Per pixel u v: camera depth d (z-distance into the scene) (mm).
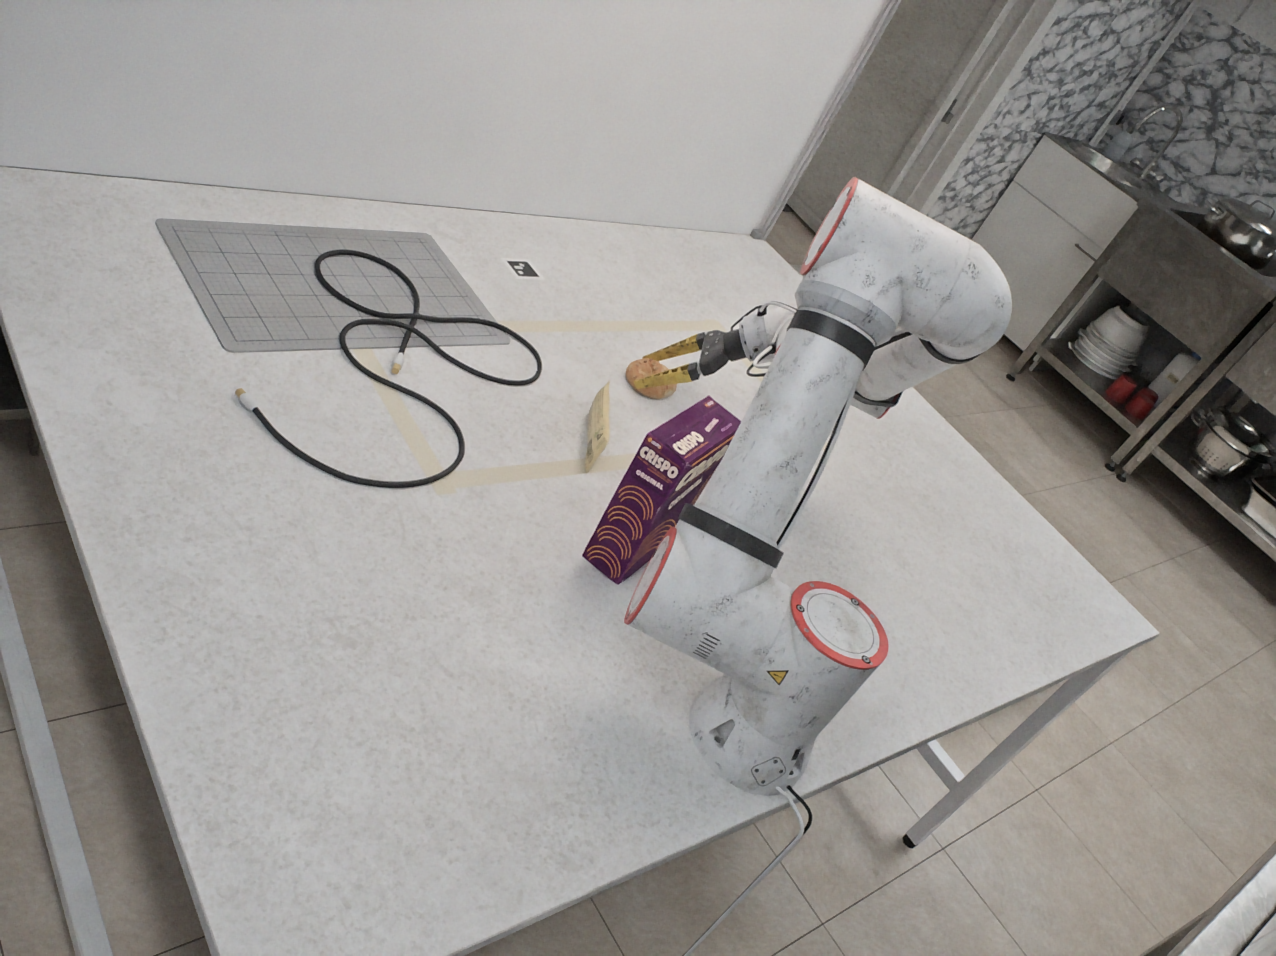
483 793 1005
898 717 1350
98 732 1659
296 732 970
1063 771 2630
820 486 1700
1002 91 4125
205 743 924
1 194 1371
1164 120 4611
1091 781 2648
